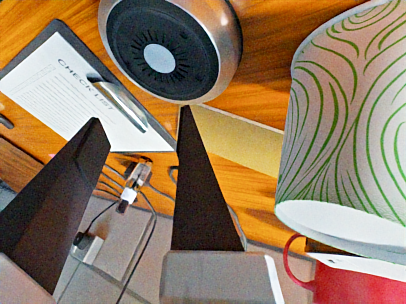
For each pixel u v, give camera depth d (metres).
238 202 0.455
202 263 0.058
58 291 0.890
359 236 0.134
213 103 0.263
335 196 0.109
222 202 0.074
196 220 0.071
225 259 0.058
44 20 0.274
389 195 0.105
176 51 0.196
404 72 0.124
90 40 0.267
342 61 0.138
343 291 0.336
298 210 0.139
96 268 0.855
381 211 0.103
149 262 0.748
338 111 0.126
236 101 0.246
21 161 0.910
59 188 0.101
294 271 0.540
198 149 0.095
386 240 0.126
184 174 0.086
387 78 0.125
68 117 0.462
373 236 0.128
